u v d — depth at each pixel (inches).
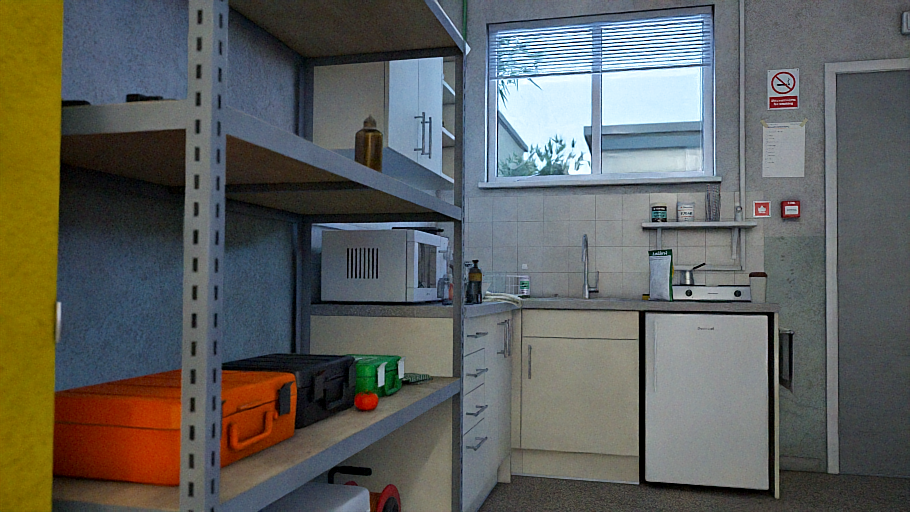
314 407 62.58
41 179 35.15
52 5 35.79
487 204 169.65
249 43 89.49
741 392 132.08
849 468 148.85
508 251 168.06
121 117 40.32
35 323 34.81
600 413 139.45
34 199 34.74
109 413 44.06
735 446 132.06
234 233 86.20
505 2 170.01
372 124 67.27
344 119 102.20
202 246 38.68
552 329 142.26
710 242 156.92
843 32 151.51
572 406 140.83
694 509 124.27
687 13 159.93
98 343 64.46
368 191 75.58
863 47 150.47
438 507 97.05
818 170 151.93
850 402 149.17
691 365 134.40
